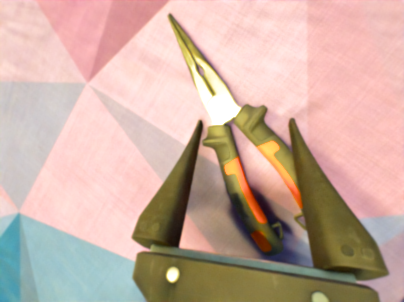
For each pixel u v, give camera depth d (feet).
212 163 0.615
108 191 0.739
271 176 0.570
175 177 0.413
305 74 0.518
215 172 0.615
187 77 0.608
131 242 0.734
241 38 0.553
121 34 0.655
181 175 0.417
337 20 0.487
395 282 0.512
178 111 0.628
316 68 0.510
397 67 0.464
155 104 0.648
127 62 0.660
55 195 0.818
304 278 0.244
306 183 0.372
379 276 0.271
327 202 0.322
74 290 0.846
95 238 0.782
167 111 0.638
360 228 0.286
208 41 0.579
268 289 0.243
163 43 0.618
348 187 0.519
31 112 0.806
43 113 0.788
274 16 0.524
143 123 0.667
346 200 0.523
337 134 0.513
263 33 0.536
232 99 0.526
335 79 0.501
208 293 0.250
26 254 0.909
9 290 0.973
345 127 0.506
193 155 0.480
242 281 0.253
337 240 0.280
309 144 0.533
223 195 0.616
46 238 0.860
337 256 0.269
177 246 0.372
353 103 0.496
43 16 0.737
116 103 0.689
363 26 0.474
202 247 0.655
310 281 0.241
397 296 0.514
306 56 0.513
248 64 0.555
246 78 0.560
